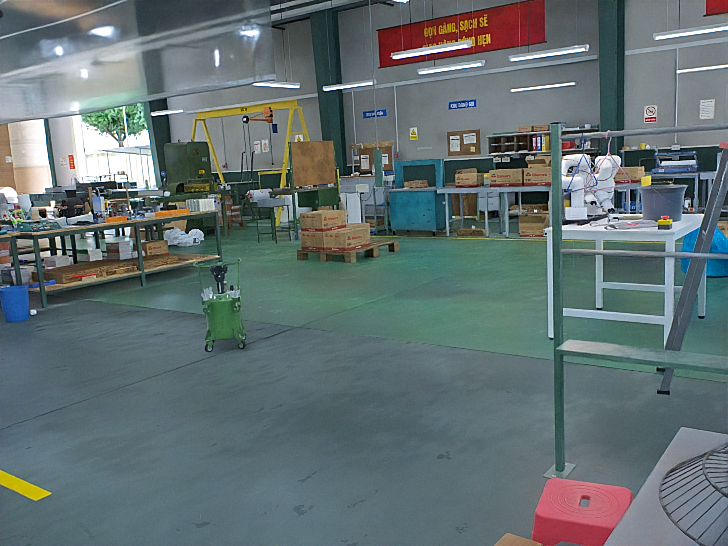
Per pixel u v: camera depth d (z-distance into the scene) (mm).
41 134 20876
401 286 6839
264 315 5902
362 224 9496
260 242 11454
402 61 14018
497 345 4568
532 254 8388
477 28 12941
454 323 5227
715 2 10580
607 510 1936
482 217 13096
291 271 8201
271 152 15240
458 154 13628
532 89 12498
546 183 9708
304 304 6257
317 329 5298
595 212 4914
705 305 5315
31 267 7623
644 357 2416
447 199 10628
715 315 4999
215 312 4805
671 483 1093
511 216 13198
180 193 12455
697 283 3356
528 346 4502
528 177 9846
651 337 4538
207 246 11339
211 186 12432
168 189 12275
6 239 6685
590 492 2041
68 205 8131
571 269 7211
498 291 6313
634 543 935
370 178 14331
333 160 12171
